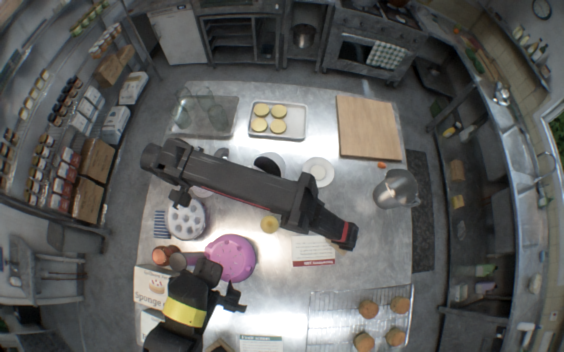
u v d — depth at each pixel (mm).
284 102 841
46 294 596
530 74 824
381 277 638
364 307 546
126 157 1651
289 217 297
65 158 899
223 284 601
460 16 1422
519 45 751
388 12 1367
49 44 561
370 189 752
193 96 837
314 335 556
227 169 314
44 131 781
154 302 464
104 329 1010
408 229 705
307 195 373
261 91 878
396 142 810
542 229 725
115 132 1480
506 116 1061
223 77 2042
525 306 519
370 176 771
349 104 859
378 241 685
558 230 544
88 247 1105
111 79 1288
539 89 754
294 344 540
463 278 1282
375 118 844
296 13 1966
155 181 704
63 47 735
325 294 612
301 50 1989
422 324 1283
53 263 807
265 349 526
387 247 678
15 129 448
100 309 1087
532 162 933
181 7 1339
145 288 476
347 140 793
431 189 1748
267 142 791
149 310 474
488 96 1101
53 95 804
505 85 1120
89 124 1137
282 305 591
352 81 2139
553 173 680
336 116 856
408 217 722
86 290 1120
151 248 615
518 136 1030
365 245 678
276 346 533
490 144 1109
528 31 653
